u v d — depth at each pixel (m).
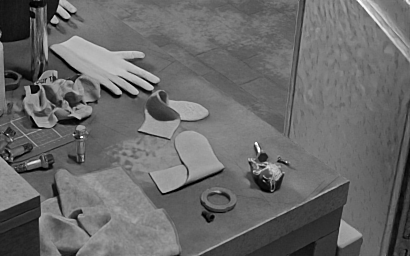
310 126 2.693
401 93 2.185
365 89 2.352
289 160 1.879
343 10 2.414
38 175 1.800
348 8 2.387
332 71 2.517
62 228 1.641
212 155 1.870
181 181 1.804
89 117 1.950
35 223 1.549
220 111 1.992
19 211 1.514
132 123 1.943
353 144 2.449
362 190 2.430
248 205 1.769
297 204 1.778
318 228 1.854
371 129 2.346
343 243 1.929
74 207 1.712
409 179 2.285
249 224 1.729
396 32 2.205
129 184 1.789
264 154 1.863
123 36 2.197
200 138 1.909
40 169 1.814
